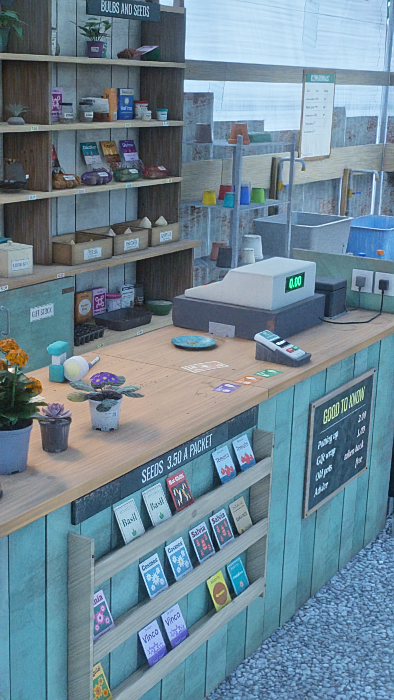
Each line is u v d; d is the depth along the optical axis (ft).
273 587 10.716
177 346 10.941
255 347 11.015
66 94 16.646
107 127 16.196
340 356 10.962
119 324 17.064
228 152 22.132
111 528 7.843
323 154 25.587
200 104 20.928
